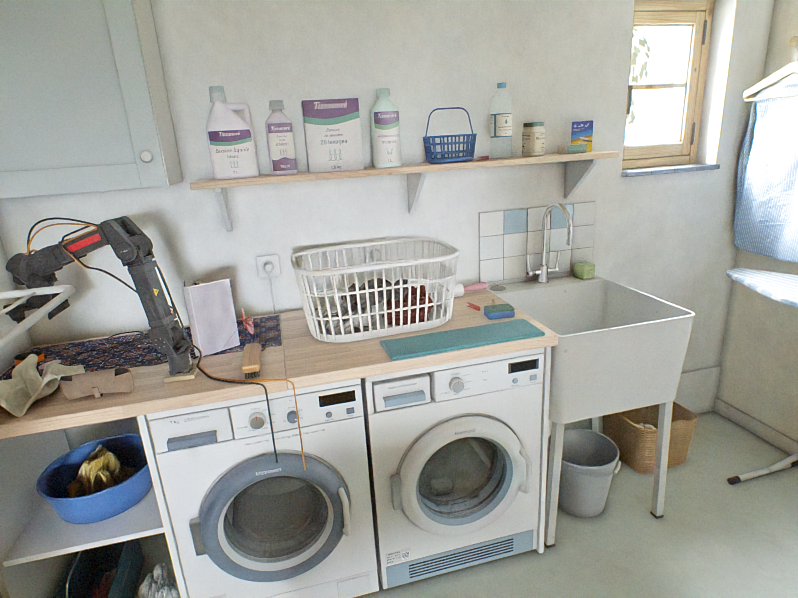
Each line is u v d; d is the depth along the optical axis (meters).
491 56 1.909
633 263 2.339
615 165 2.172
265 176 1.675
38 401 1.336
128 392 1.356
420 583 1.776
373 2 1.754
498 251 2.135
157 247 1.799
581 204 2.173
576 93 2.036
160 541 2.040
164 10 1.607
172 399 1.316
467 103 1.935
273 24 1.695
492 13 1.865
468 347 1.506
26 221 1.674
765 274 2.108
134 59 1.371
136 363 1.536
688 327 1.724
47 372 1.426
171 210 1.777
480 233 2.091
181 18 1.625
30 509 1.556
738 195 2.333
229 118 1.608
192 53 1.660
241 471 1.435
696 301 2.499
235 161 1.643
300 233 1.913
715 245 2.431
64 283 1.755
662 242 2.348
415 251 1.919
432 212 2.023
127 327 1.850
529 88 1.981
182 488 1.442
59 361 1.550
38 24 1.304
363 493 1.604
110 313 1.821
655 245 2.342
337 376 1.417
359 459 1.565
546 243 2.123
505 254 2.148
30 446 1.604
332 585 1.680
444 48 1.857
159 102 1.523
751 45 2.176
